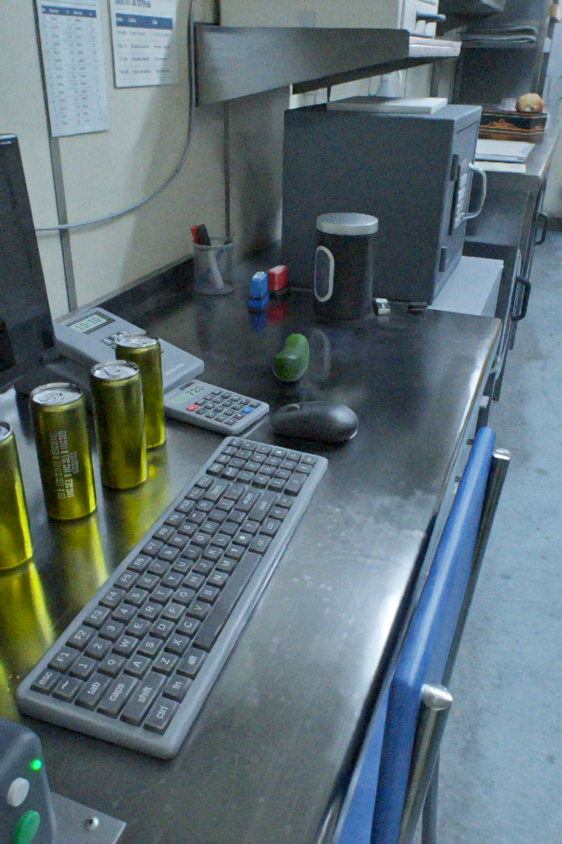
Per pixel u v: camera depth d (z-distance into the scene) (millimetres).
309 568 677
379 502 778
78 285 1176
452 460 866
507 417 2635
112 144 1191
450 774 1324
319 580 662
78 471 712
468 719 1434
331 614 622
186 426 925
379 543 713
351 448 883
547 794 1292
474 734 1403
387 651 588
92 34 1086
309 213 1494
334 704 536
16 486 638
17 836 383
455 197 1485
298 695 543
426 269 1454
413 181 1391
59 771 482
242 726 517
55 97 1036
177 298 1397
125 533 719
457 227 1645
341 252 1251
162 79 1288
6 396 992
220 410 933
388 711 456
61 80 1041
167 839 442
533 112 2738
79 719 502
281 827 450
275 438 902
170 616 586
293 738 509
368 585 656
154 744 488
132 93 1218
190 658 548
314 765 490
